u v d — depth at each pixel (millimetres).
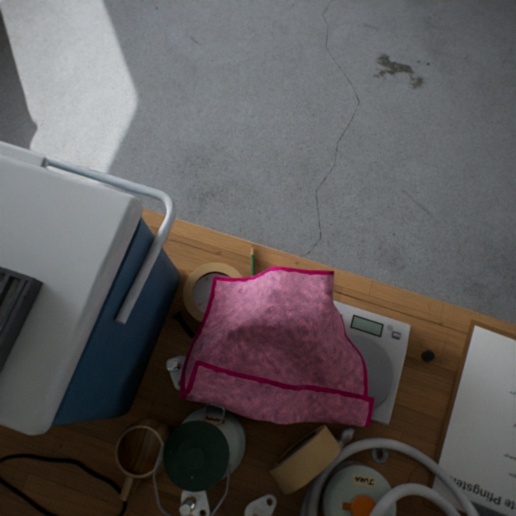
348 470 696
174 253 865
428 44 1933
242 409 678
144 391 796
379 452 767
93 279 511
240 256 863
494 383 793
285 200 1739
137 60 1918
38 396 477
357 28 1957
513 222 1710
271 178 1765
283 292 712
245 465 762
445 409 785
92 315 514
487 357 805
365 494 671
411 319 828
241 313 751
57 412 511
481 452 762
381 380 769
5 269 492
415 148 1797
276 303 708
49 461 760
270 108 1851
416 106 1850
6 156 559
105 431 778
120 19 1977
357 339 788
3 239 525
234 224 1713
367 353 781
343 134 1816
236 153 1795
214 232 876
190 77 1894
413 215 1719
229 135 1818
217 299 797
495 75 1888
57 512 744
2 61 1920
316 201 1737
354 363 754
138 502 748
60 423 545
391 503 649
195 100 1863
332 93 1869
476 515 699
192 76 1895
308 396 744
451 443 766
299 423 780
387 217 1718
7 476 760
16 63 1917
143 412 786
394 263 1668
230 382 707
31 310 502
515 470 754
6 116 1847
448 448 764
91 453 769
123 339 639
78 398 548
